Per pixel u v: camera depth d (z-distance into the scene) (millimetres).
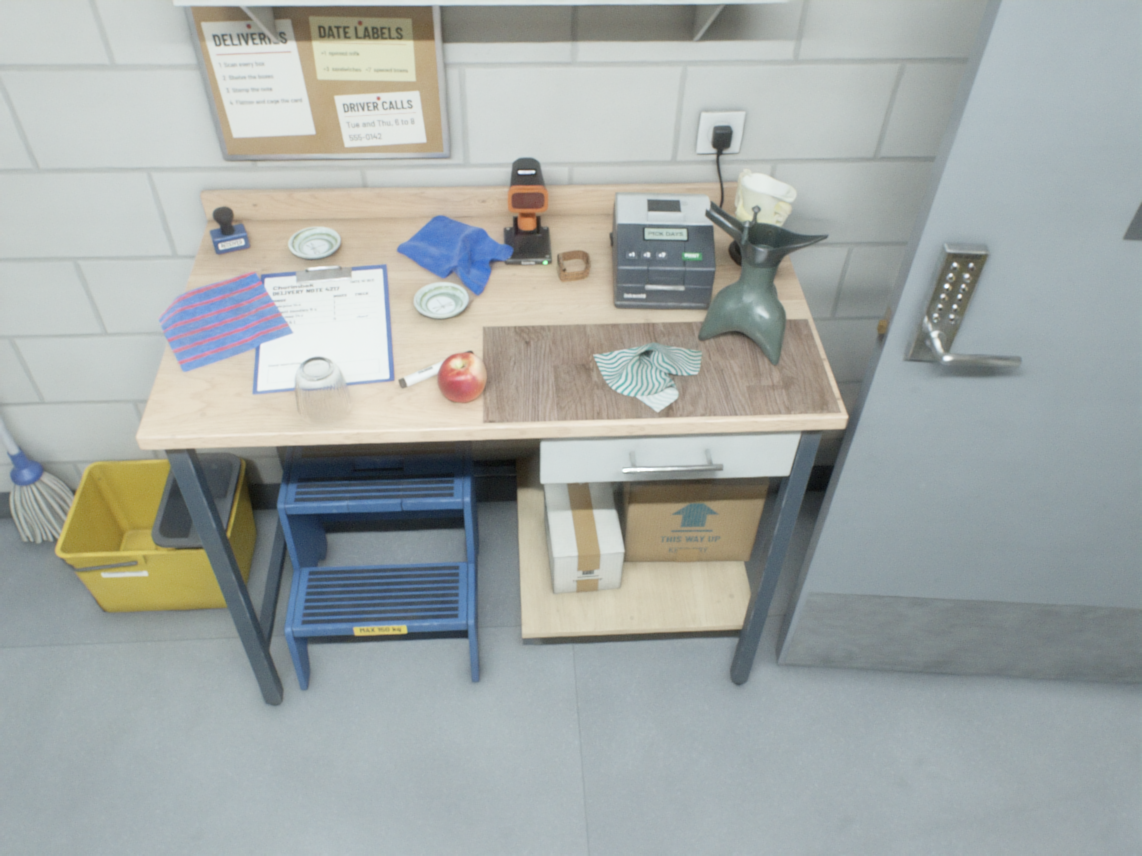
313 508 2045
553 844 1993
